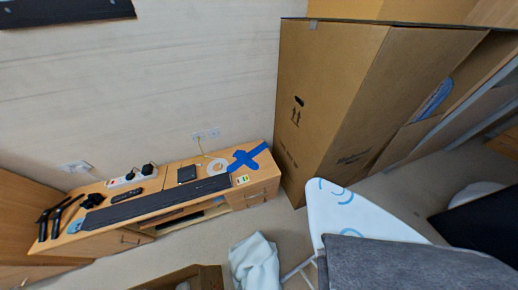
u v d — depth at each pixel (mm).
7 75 425
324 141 543
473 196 827
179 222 968
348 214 370
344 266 245
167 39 528
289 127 816
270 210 1125
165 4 458
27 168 655
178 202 710
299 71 574
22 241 599
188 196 704
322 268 272
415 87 441
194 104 761
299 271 838
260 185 873
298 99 801
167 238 981
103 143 720
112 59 507
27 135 563
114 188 786
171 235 995
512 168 1329
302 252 911
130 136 751
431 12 320
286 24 564
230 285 797
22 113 507
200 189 728
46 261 658
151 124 749
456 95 718
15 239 579
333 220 360
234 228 1031
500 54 554
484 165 1370
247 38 625
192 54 595
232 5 524
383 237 325
